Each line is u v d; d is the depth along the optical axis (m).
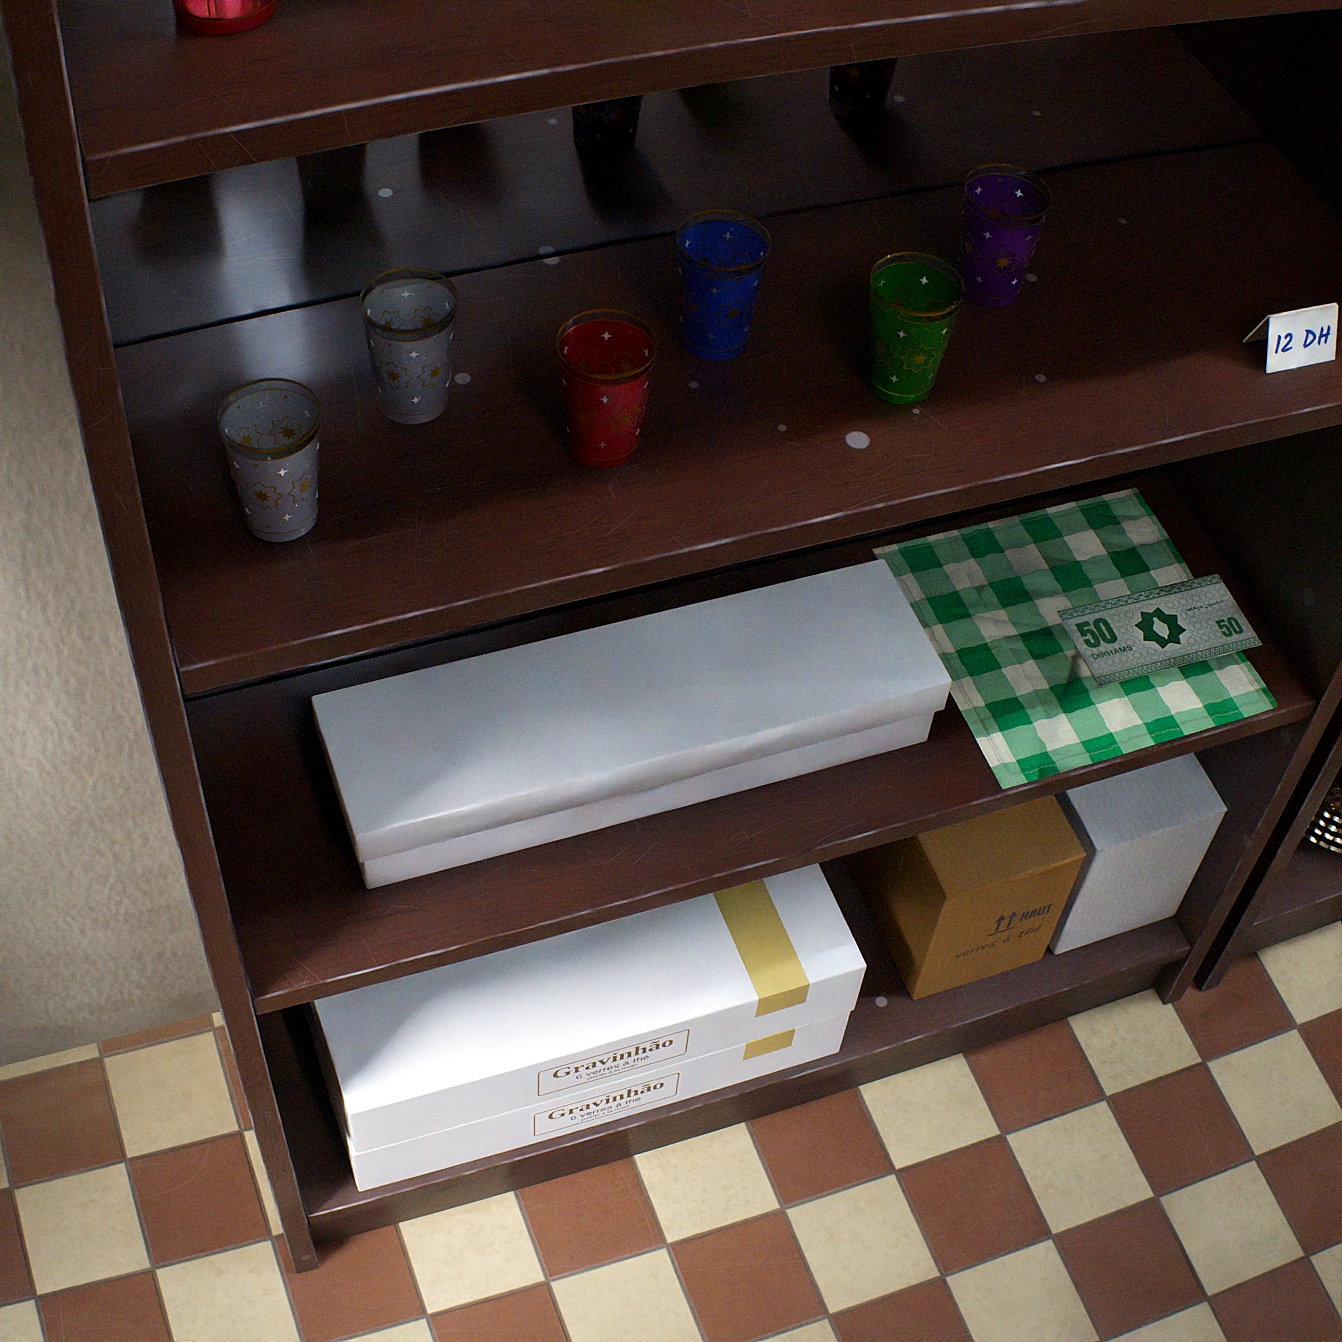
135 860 1.445
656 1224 1.553
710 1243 1.545
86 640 1.247
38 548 1.170
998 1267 1.542
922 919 1.517
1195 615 1.402
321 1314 1.486
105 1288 1.484
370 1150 1.401
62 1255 1.498
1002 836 1.494
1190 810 1.518
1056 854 1.486
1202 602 1.410
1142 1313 1.519
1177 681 1.364
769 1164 1.592
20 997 1.531
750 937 1.454
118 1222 1.520
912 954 1.556
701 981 1.429
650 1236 1.546
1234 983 1.720
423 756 1.207
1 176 0.960
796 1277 1.530
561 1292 1.511
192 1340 1.463
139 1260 1.501
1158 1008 1.701
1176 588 1.417
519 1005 1.408
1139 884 1.566
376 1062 1.372
